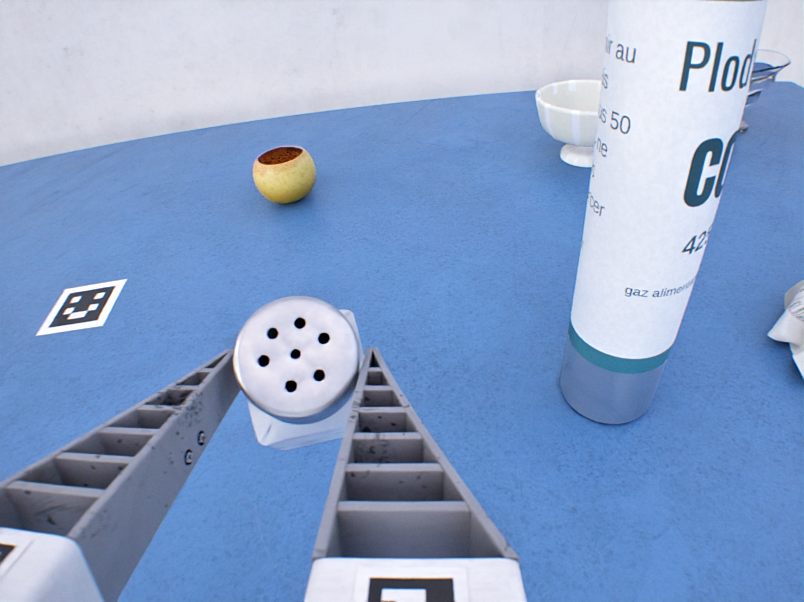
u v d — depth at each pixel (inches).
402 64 37.67
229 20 35.29
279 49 36.79
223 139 30.91
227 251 20.00
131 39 35.77
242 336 6.02
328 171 24.99
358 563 3.13
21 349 16.48
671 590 8.58
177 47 36.37
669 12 6.18
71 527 3.93
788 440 10.61
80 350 16.09
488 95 32.01
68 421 13.61
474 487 10.92
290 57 37.20
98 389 14.54
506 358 13.87
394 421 5.10
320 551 3.24
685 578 8.71
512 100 30.80
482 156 24.48
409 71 38.02
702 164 7.36
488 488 10.86
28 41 35.19
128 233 22.37
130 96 38.65
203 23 35.33
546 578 9.16
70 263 20.88
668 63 6.59
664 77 6.73
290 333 6.07
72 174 29.99
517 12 35.14
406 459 4.66
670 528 9.54
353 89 38.89
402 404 5.19
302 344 6.03
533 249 17.81
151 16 34.78
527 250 17.80
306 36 36.23
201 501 11.28
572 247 17.66
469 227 19.41
